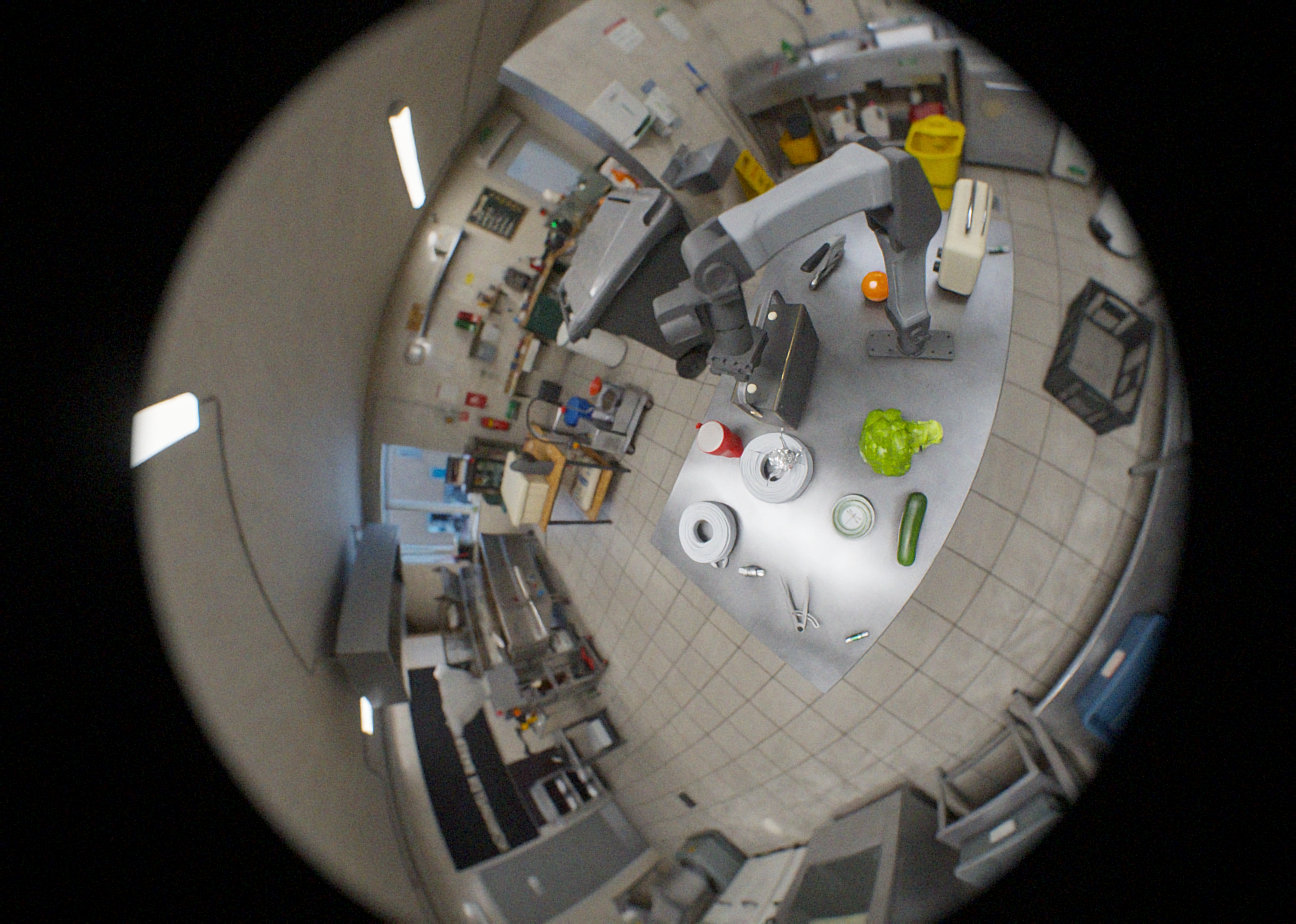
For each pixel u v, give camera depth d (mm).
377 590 1553
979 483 707
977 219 163
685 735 1565
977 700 465
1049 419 441
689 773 1445
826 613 474
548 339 3485
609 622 2358
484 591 2946
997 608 545
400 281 1810
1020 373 541
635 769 1854
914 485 389
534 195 2251
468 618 2519
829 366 532
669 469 2047
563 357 3774
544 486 1875
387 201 838
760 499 580
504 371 3271
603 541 2541
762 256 213
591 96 572
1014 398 576
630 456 2392
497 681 1690
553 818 1374
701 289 252
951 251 228
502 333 3008
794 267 596
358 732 874
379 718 1465
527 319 2806
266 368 417
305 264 429
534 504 1875
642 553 2146
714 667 1535
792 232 189
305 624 734
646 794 1688
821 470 533
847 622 438
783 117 1065
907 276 219
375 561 1779
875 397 457
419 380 2509
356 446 2016
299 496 880
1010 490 590
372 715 1317
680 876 659
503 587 2598
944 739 495
